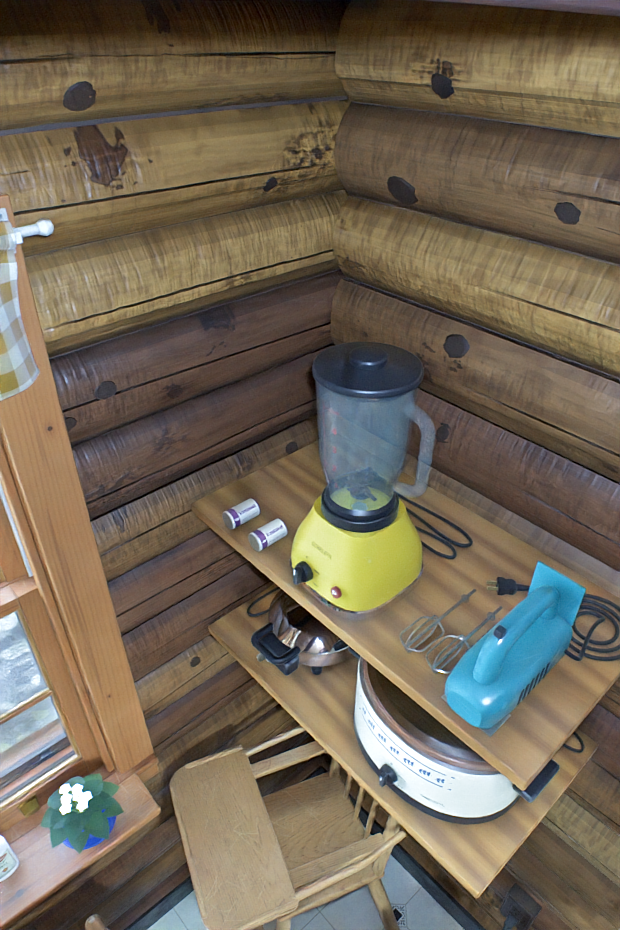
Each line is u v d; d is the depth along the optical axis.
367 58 0.947
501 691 0.774
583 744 1.143
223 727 1.666
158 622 1.324
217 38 0.853
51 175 0.795
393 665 0.887
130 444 1.069
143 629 1.305
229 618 1.392
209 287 1.032
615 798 1.189
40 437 0.918
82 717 1.319
